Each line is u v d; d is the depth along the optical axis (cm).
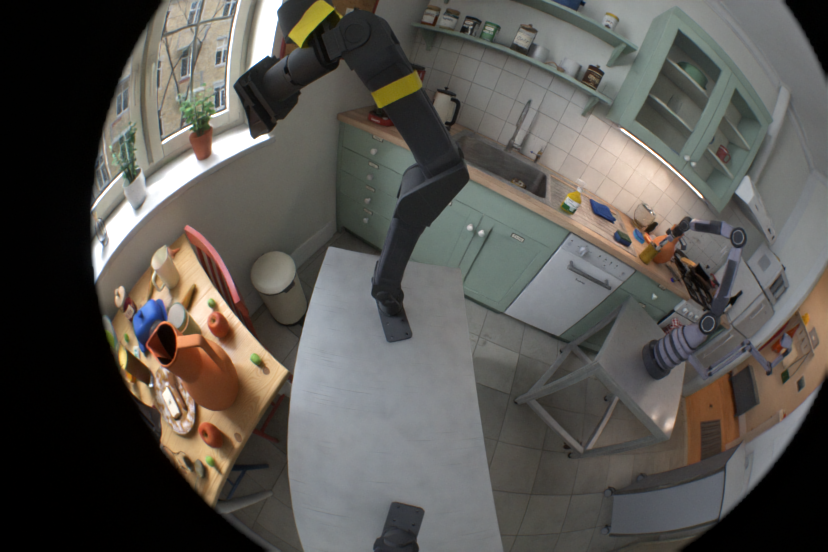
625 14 80.3
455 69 130.9
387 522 17.1
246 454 32.2
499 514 55.1
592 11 87.2
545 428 102.8
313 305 50.2
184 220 38.5
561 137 135.8
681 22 52.4
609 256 104.3
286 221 102.5
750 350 36.7
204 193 46.1
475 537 18.1
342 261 63.7
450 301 68.4
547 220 106.0
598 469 80.5
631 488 54.3
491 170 145.6
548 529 45.4
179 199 34.3
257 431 38.0
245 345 33.3
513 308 143.8
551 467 82.1
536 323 145.8
